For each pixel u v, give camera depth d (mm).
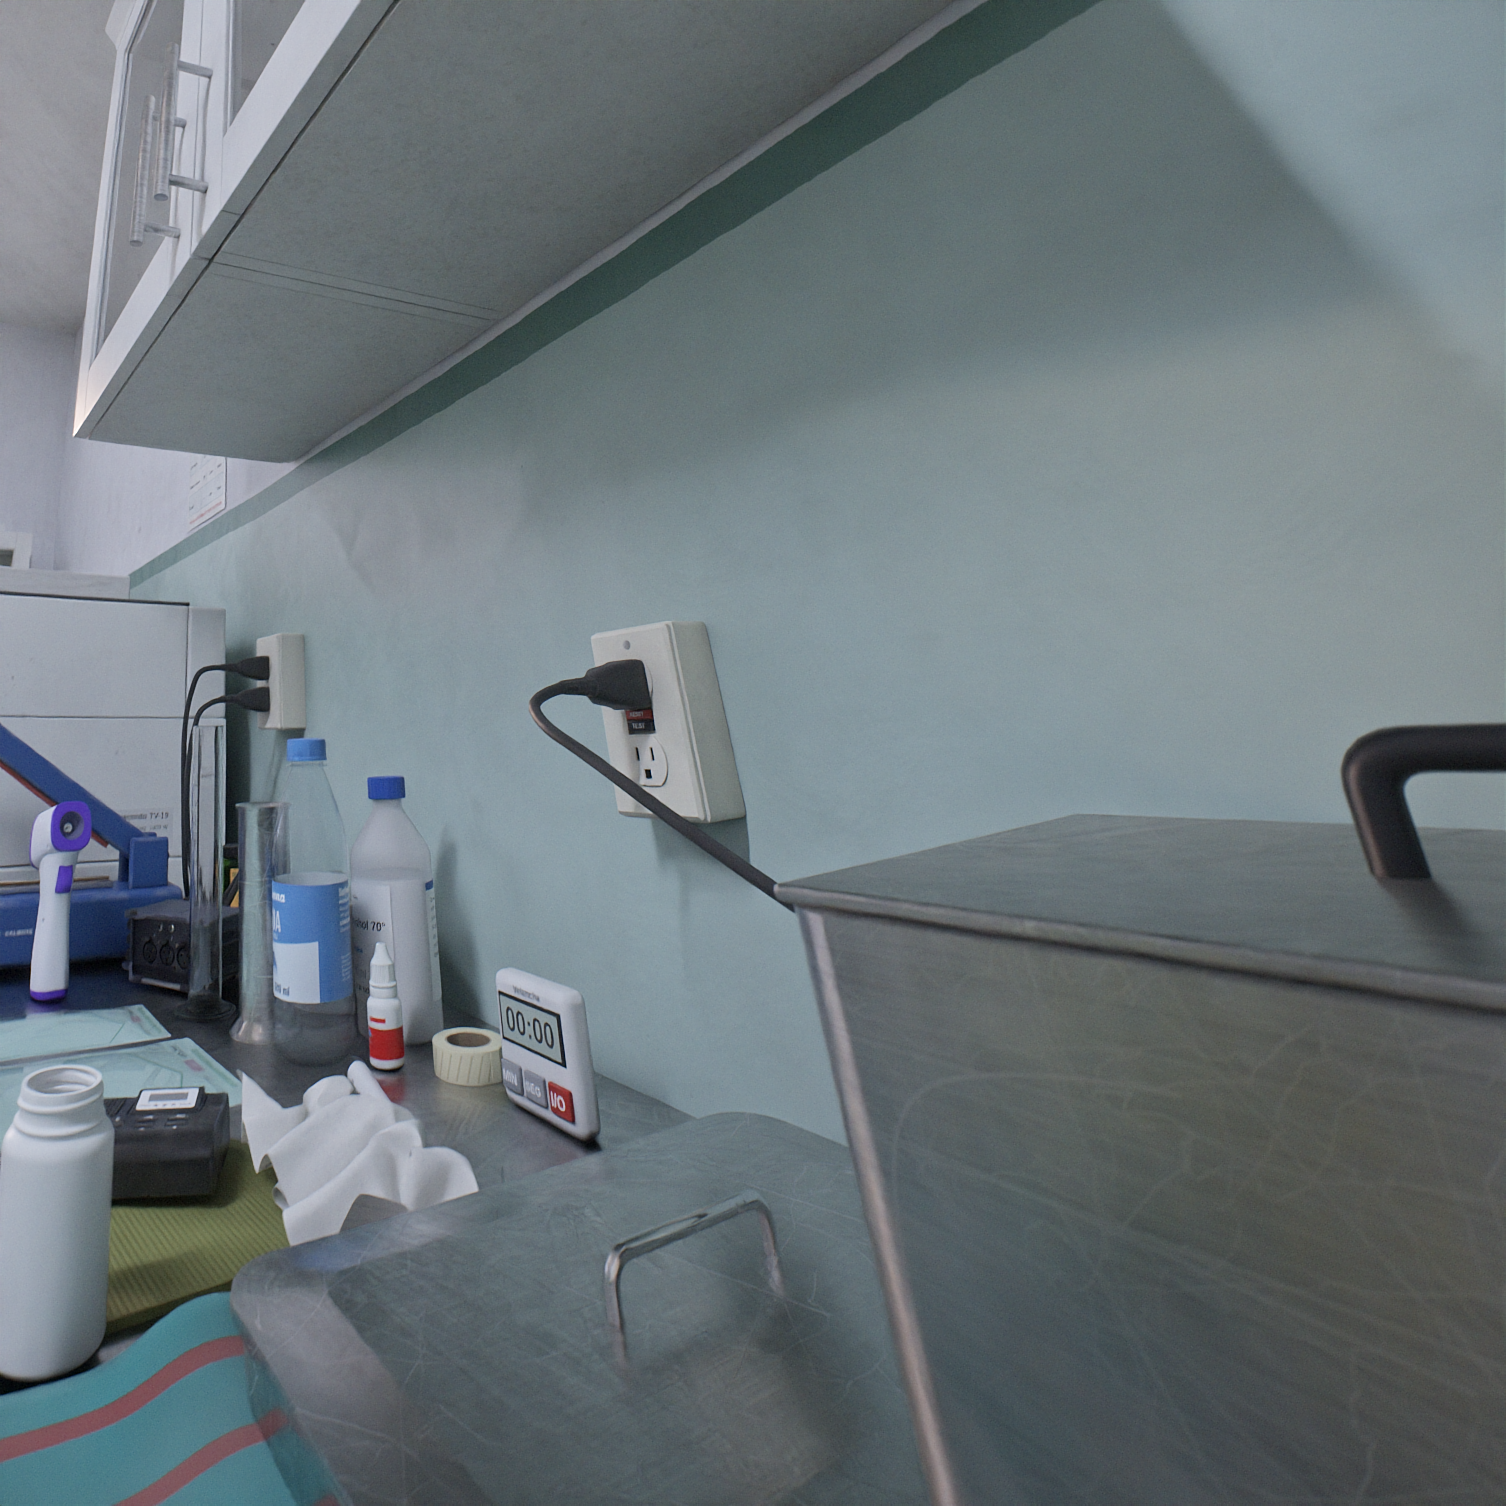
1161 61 348
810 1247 268
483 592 741
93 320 1083
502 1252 275
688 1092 458
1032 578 361
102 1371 257
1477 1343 89
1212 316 318
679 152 559
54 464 3208
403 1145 356
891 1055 156
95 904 810
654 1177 318
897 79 466
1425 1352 92
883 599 422
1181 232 332
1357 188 284
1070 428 358
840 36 461
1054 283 374
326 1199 334
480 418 797
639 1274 260
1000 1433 126
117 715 1053
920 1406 138
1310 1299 101
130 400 952
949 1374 135
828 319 483
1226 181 320
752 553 501
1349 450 275
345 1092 406
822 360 482
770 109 519
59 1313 274
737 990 446
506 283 722
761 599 488
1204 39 334
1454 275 259
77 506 2745
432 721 770
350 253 672
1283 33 310
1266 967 114
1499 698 234
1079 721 333
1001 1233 133
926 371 423
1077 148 374
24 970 772
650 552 576
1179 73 341
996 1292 132
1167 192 339
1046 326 374
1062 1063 132
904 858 204
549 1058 457
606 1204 301
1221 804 288
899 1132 151
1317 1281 101
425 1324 241
